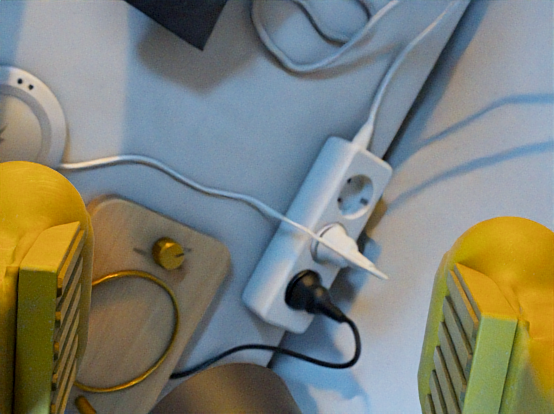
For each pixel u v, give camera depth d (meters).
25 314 0.112
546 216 0.589
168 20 0.494
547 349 0.110
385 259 0.689
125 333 0.588
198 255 0.599
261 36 0.567
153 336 0.603
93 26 0.506
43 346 0.114
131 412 0.618
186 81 0.558
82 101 0.520
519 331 0.114
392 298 0.668
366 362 0.663
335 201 0.626
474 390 0.116
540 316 0.122
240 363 0.449
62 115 0.508
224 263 0.616
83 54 0.509
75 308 0.135
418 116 0.722
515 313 0.118
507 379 0.116
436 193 0.674
